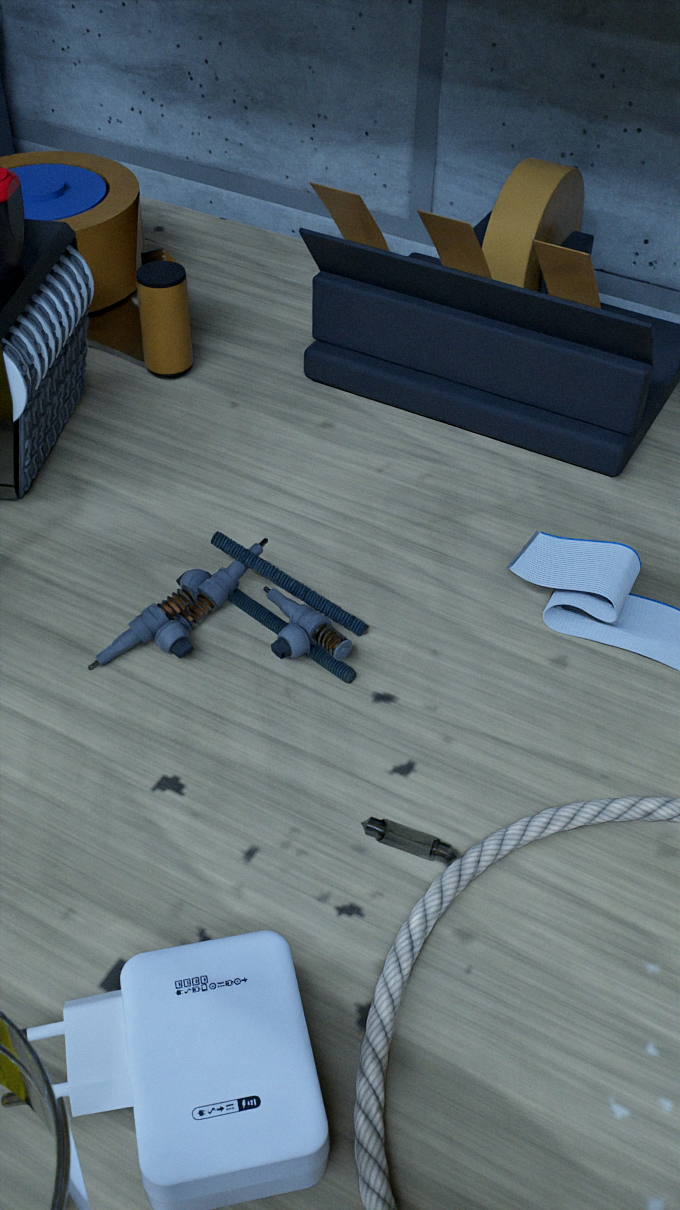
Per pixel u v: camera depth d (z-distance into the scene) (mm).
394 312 567
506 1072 347
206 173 740
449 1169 326
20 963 369
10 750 431
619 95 585
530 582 502
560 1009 361
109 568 504
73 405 580
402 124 653
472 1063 348
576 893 391
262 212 735
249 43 669
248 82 685
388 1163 327
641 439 566
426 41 619
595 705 452
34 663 463
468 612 488
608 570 467
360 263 556
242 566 482
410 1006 361
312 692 454
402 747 435
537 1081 345
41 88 762
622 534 526
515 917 384
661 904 389
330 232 719
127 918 382
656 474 558
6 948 373
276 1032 329
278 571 477
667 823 412
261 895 389
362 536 522
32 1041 351
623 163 605
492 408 562
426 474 555
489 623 483
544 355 541
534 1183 324
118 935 377
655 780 426
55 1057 348
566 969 371
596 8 566
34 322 507
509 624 483
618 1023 358
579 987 367
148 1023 330
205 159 733
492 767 429
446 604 491
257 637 475
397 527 527
